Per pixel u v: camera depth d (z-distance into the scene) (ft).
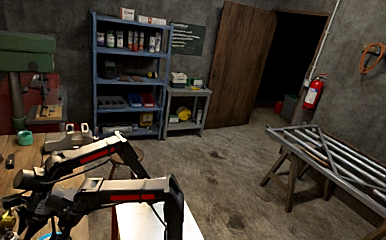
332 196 9.886
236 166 10.749
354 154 8.436
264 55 13.563
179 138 12.237
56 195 2.192
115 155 6.990
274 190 9.617
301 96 11.177
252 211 8.340
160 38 10.266
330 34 9.821
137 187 2.184
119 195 2.165
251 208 8.467
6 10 8.240
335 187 9.881
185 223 3.642
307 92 10.355
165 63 11.549
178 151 11.095
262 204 8.749
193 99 13.150
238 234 7.342
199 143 12.105
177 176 9.416
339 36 9.495
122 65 10.720
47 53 5.559
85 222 3.466
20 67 5.443
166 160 10.282
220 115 13.712
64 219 2.344
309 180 10.685
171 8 10.558
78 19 9.251
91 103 10.848
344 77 9.382
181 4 10.668
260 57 13.297
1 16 7.933
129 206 3.765
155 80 10.671
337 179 6.613
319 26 35.789
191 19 11.158
